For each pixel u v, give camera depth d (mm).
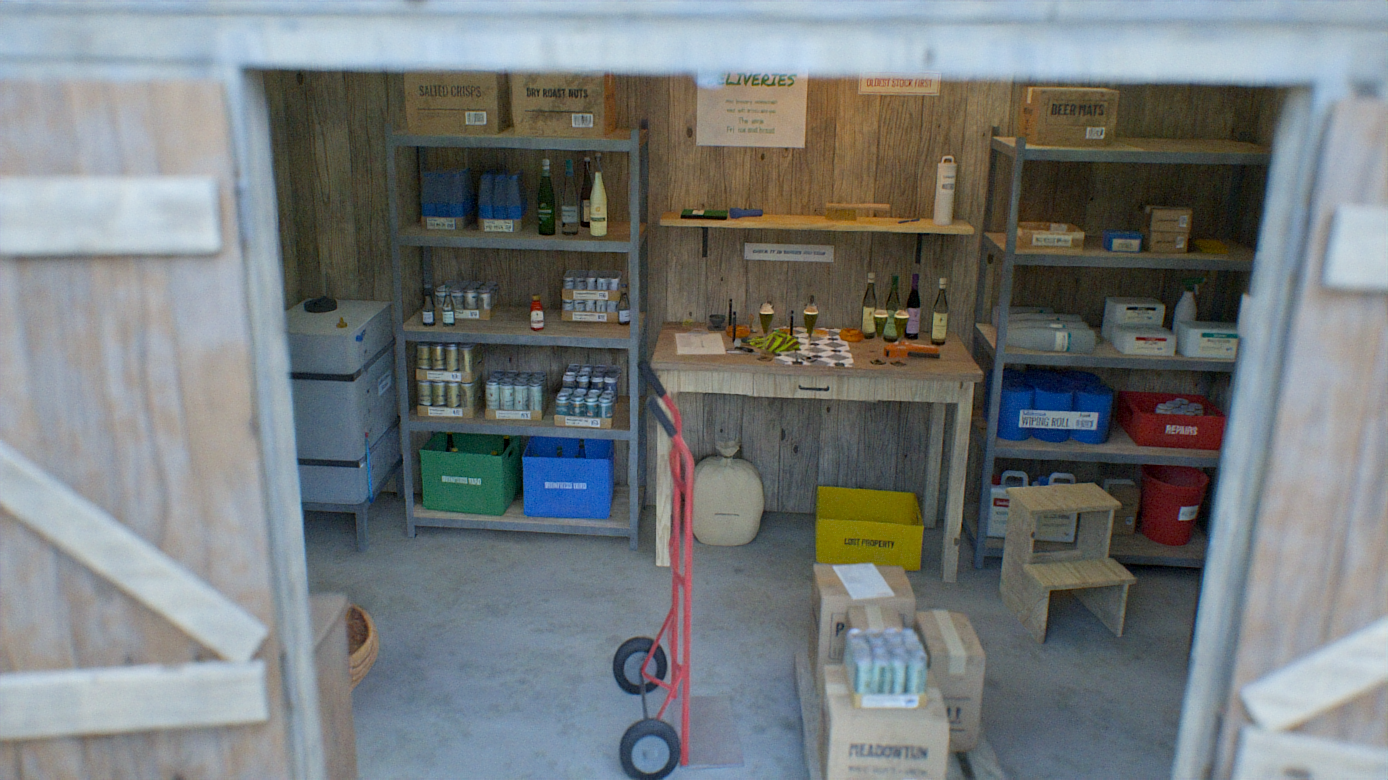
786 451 4967
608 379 4676
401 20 1612
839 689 3005
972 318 4719
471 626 4061
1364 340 1537
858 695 2908
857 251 4688
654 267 4792
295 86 4725
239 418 1753
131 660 1842
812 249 4702
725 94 4560
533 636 4000
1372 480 1581
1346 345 1546
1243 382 1700
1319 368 1565
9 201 1599
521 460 5104
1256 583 1669
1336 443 1583
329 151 4789
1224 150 4022
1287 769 1708
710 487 4625
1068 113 4100
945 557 4401
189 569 1812
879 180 4597
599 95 4224
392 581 4382
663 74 4563
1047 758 3363
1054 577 3962
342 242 4897
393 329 4987
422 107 4301
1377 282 1496
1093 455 4357
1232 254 4198
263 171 1746
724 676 3768
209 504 1786
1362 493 1589
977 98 4470
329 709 2272
